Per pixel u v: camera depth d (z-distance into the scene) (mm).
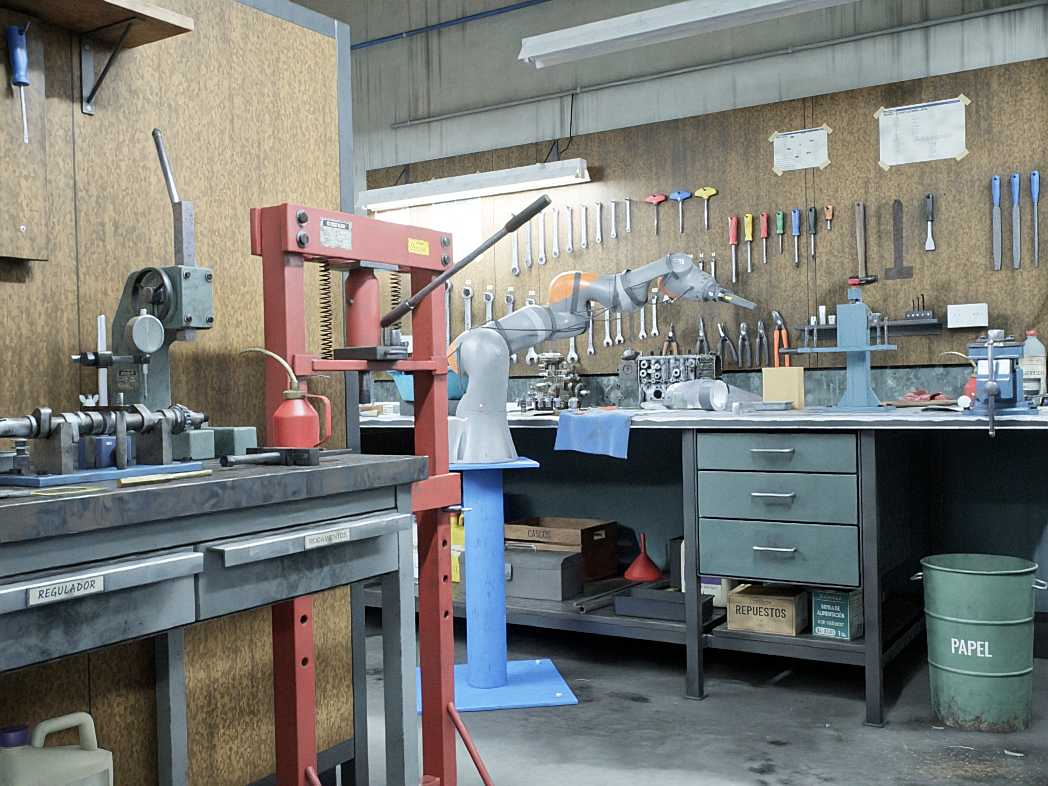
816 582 3137
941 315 3849
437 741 2364
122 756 2001
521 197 4801
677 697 3378
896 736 2966
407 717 1725
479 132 4957
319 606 2458
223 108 2232
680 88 4411
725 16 3356
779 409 3670
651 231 4460
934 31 3872
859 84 4020
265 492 1440
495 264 4885
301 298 1998
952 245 3823
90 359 1528
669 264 3591
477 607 3485
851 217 4013
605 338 4572
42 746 1699
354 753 2557
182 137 2140
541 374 4572
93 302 1961
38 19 1833
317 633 2451
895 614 3593
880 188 3954
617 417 3437
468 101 4987
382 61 5258
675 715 3198
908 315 3851
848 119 4011
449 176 5013
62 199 1909
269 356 1990
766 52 4190
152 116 2078
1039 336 3678
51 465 1381
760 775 2699
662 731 3055
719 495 3294
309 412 1819
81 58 1941
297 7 2426
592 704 3326
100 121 1979
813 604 3321
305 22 2447
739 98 4275
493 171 4717
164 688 2028
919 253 3885
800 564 3161
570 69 4689
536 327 3584
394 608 1719
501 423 3481
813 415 3142
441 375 2369
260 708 2298
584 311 3674
